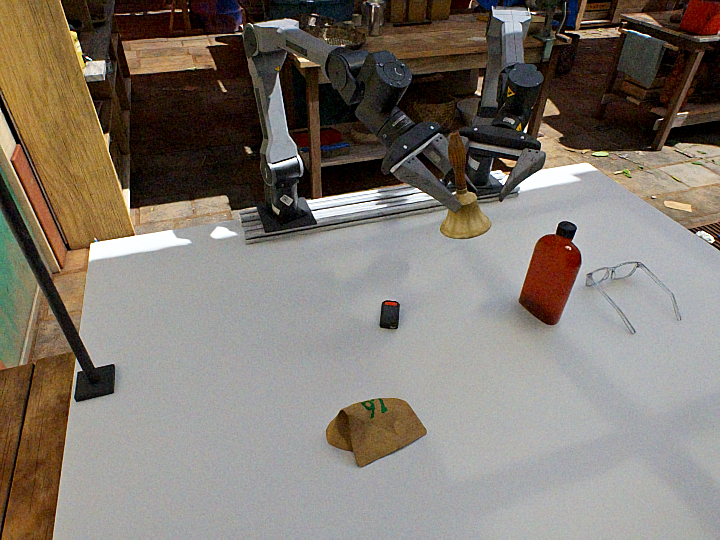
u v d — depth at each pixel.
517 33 1.019
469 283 1.084
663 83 3.426
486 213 1.308
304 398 0.842
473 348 0.936
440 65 2.475
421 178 0.745
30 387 1.232
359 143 2.844
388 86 0.710
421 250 1.176
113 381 0.853
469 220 0.772
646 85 3.223
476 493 0.718
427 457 0.761
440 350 0.931
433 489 0.721
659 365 0.911
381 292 1.056
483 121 1.247
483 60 2.538
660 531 0.680
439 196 0.762
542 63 2.635
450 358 0.916
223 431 0.790
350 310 1.012
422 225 1.259
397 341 0.947
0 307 1.715
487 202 1.352
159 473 0.733
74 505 0.695
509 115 0.861
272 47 0.924
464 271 1.117
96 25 2.519
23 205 2.018
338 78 0.792
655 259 1.163
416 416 0.810
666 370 0.902
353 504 0.702
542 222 1.279
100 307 1.006
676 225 1.278
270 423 0.803
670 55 5.026
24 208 2.026
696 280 1.105
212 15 5.378
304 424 0.802
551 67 2.690
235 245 1.179
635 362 0.916
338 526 0.678
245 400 0.836
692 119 3.346
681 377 0.890
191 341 0.938
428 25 2.757
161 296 1.035
